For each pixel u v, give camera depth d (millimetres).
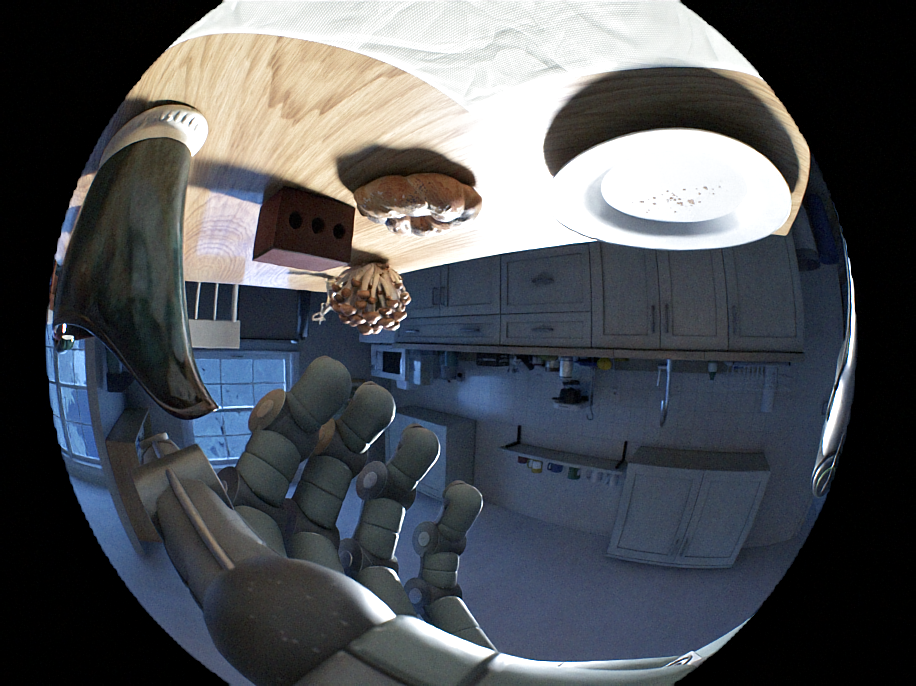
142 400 1546
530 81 107
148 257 81
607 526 1777
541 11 61
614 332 1309
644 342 1205
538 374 2232
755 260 815
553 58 88
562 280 1488
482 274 1817
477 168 201
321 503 89
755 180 102
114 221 63
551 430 2142
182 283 102
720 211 179
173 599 554
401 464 112
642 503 1370
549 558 1616
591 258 1375
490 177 214
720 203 166
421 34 80
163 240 88
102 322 63
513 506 2317
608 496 1808
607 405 1876
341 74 101
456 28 76
